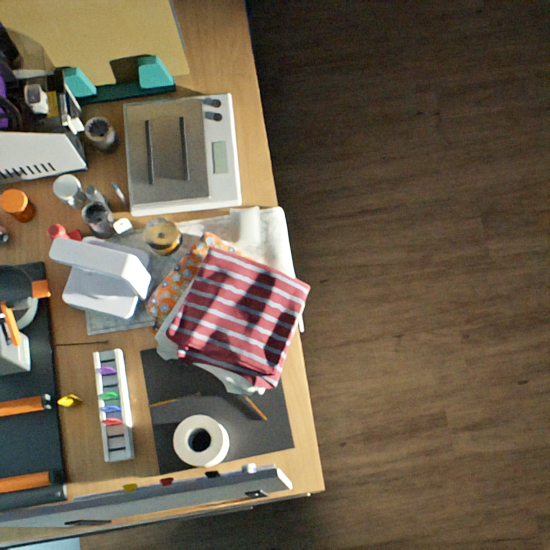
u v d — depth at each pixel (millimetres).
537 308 2078
